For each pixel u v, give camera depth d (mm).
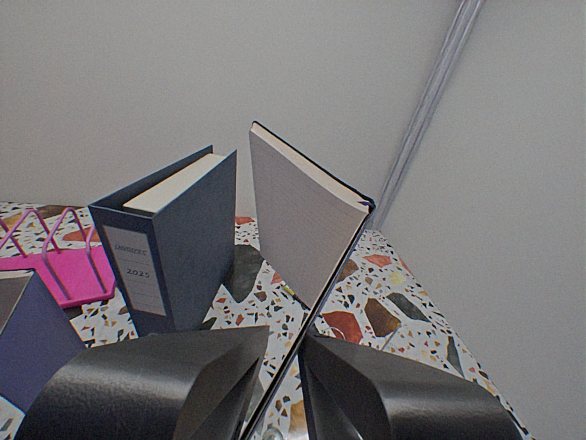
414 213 725
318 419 64
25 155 618
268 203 225
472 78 558
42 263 505
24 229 602
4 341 219
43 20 482
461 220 562
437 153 649
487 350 483
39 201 693
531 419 404
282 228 227
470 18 557
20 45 498
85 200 711
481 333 498
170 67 556
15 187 660
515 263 443
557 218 387
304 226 189
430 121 683
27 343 249
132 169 679
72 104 570
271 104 634
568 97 383
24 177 649
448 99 624
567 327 367
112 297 480
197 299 415
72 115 583
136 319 345
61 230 621
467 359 503
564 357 368
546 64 416
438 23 584
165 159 676
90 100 570
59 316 317
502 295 462
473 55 559
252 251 680
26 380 239
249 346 65
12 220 622
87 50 518
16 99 549
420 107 682
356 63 607
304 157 162
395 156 778
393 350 492
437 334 545
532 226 420
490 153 504
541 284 402
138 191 301
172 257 294
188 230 325
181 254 318
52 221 644
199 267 394
